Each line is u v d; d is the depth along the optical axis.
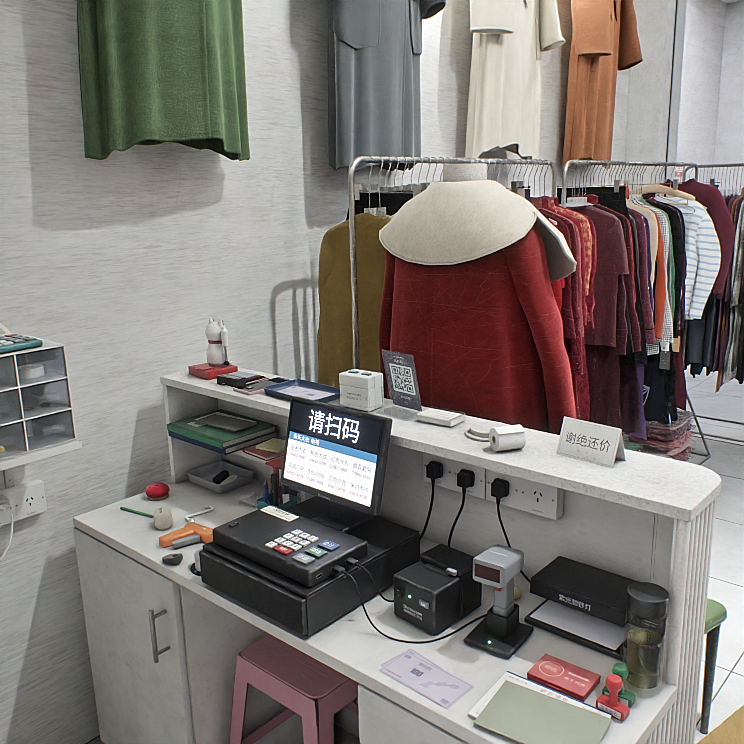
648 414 3.669
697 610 1.333
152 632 1.754
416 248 1.788
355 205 2.483
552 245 1.799
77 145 1.991
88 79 1.813
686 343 4.830
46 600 2.105
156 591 1.791
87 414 2.120
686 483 1.311
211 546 1.634
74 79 1.961
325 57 2.603
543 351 1.696
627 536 1.489
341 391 1.808
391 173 2.945
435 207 1.755
